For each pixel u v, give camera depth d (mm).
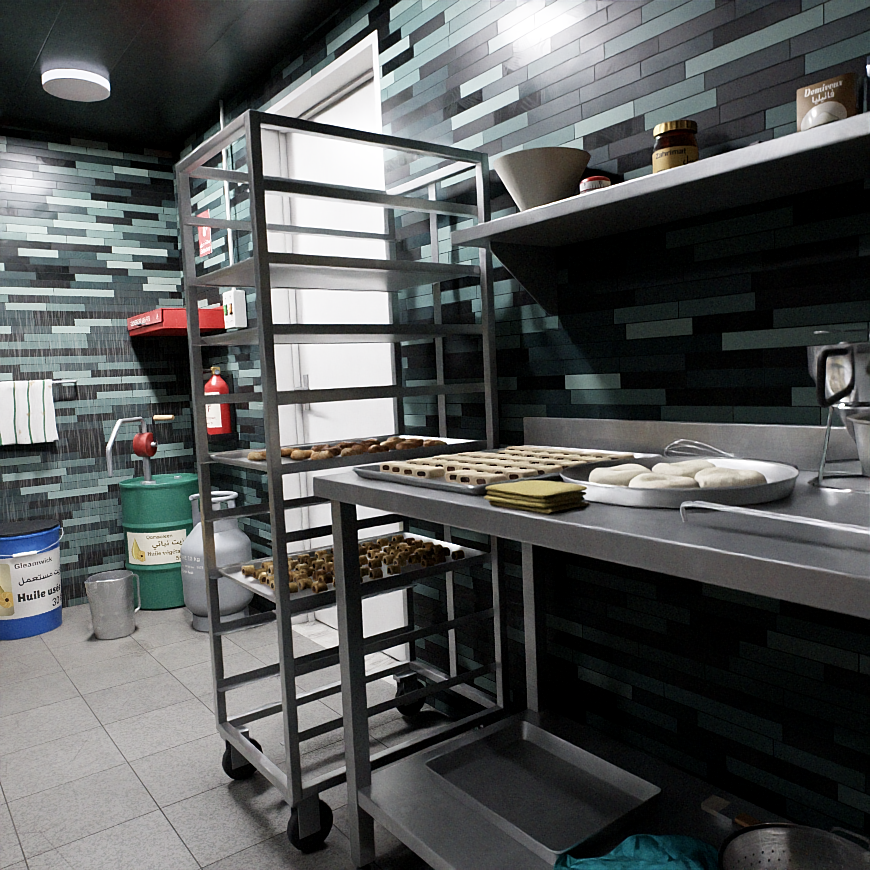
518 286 1911
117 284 3744
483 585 2129
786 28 1318
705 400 1509
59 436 3612
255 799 1905
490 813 1414
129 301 3782
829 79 1163
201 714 2408
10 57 2733
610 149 1644
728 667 1519
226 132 1604
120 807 1897
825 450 1131
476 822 1433
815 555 759
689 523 936
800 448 1331
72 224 3611
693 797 1484
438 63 2091
